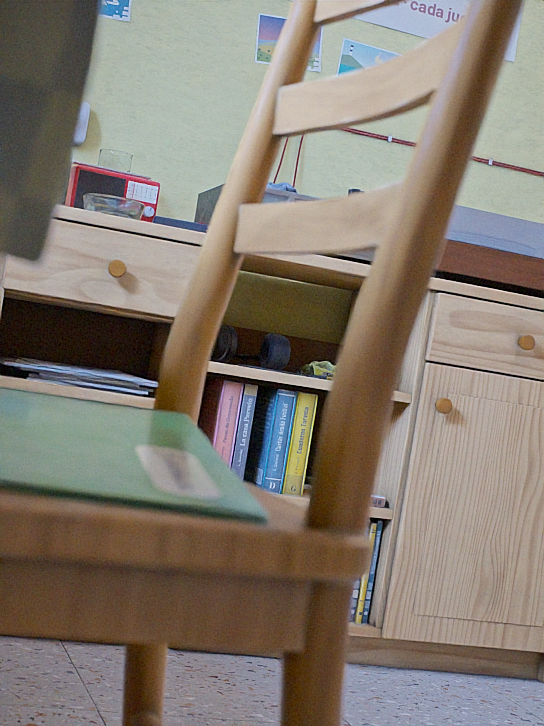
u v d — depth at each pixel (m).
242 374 2.178
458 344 2.283
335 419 0.629
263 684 2.048
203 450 0.751
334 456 0.626
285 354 2.321
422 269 0.632
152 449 0.724
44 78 0.411
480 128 0.645
